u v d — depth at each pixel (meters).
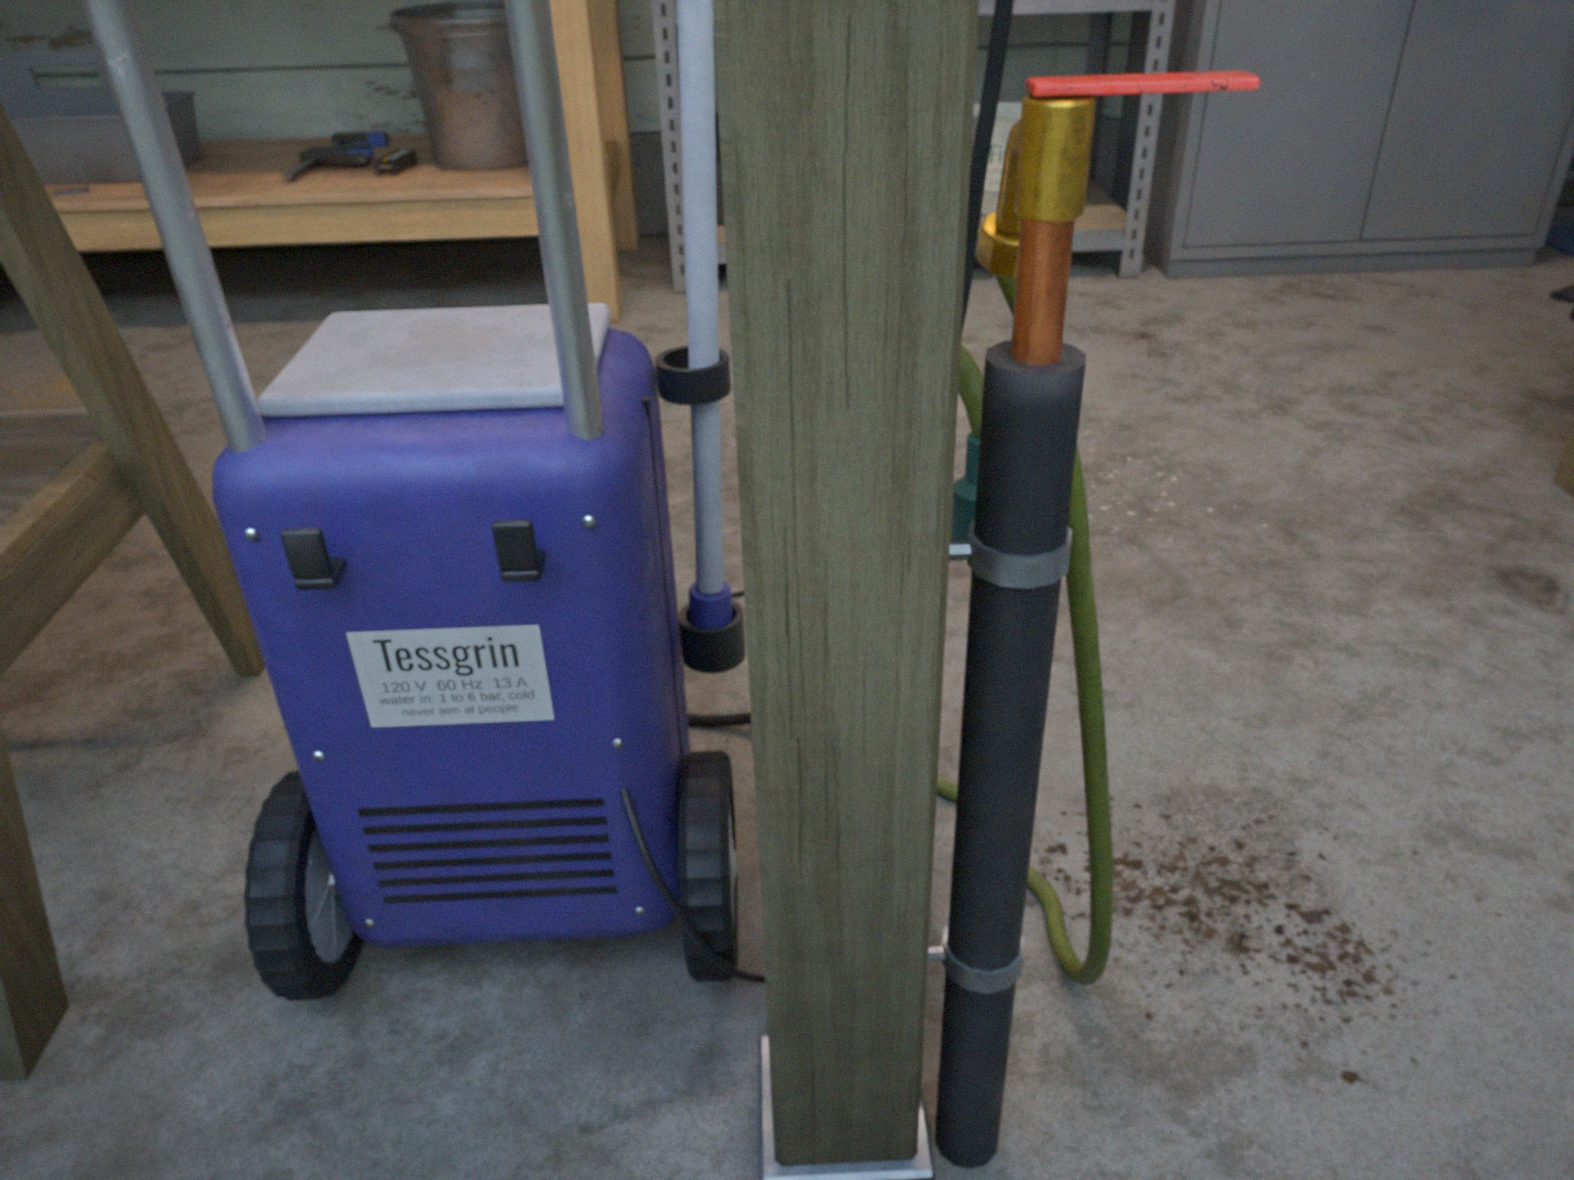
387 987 0.936
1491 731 1.169
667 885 0.896
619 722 0.799
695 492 0.891
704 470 0.877
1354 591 1.388
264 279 2.506
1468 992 0.909
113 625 1.388
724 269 2.491
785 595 0.524
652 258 2.569
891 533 0.509
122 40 0.576
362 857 0.853
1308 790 1.103
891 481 0.496
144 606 1.422
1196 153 2.232
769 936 0.638
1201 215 2.294
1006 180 0.527
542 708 0.788
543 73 0.592
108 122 2.140
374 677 0.769
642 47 2.505
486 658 0.765
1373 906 0.983
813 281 0.450
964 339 2.112
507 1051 0.884
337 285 2.460
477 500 0.705
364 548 0.719
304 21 2.456
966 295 0.849
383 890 0.871
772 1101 0.719
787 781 0.581
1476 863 1.021
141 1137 0.832
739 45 0.406
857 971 0.655
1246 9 2.104
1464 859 1.025
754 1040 0.887
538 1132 0.828
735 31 0.403
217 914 1.005
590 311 0.839
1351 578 1.412
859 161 0.427
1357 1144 0.806
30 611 0.934
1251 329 2.121
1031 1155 0.805
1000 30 0.749
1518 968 0.927
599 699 0.786
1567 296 2.193
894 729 0.566
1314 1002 0.904
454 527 0.714
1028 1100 0.840
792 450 0.487
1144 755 1.151
